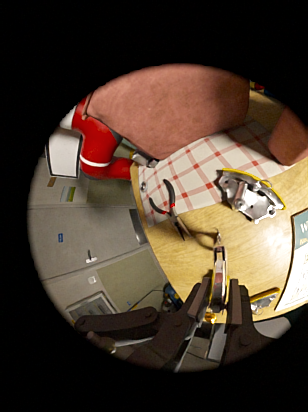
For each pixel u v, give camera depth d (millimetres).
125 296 525
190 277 132
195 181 113
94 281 351
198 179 110
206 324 238
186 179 120
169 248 150
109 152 136
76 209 446
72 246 304
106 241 722
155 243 171
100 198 820
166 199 143
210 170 99
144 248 1186
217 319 96
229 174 80
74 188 423
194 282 128
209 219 109
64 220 275
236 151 74
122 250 867
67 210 325
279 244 54
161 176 147
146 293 759
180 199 128
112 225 890
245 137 59
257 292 62
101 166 153
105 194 917
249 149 62
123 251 873
